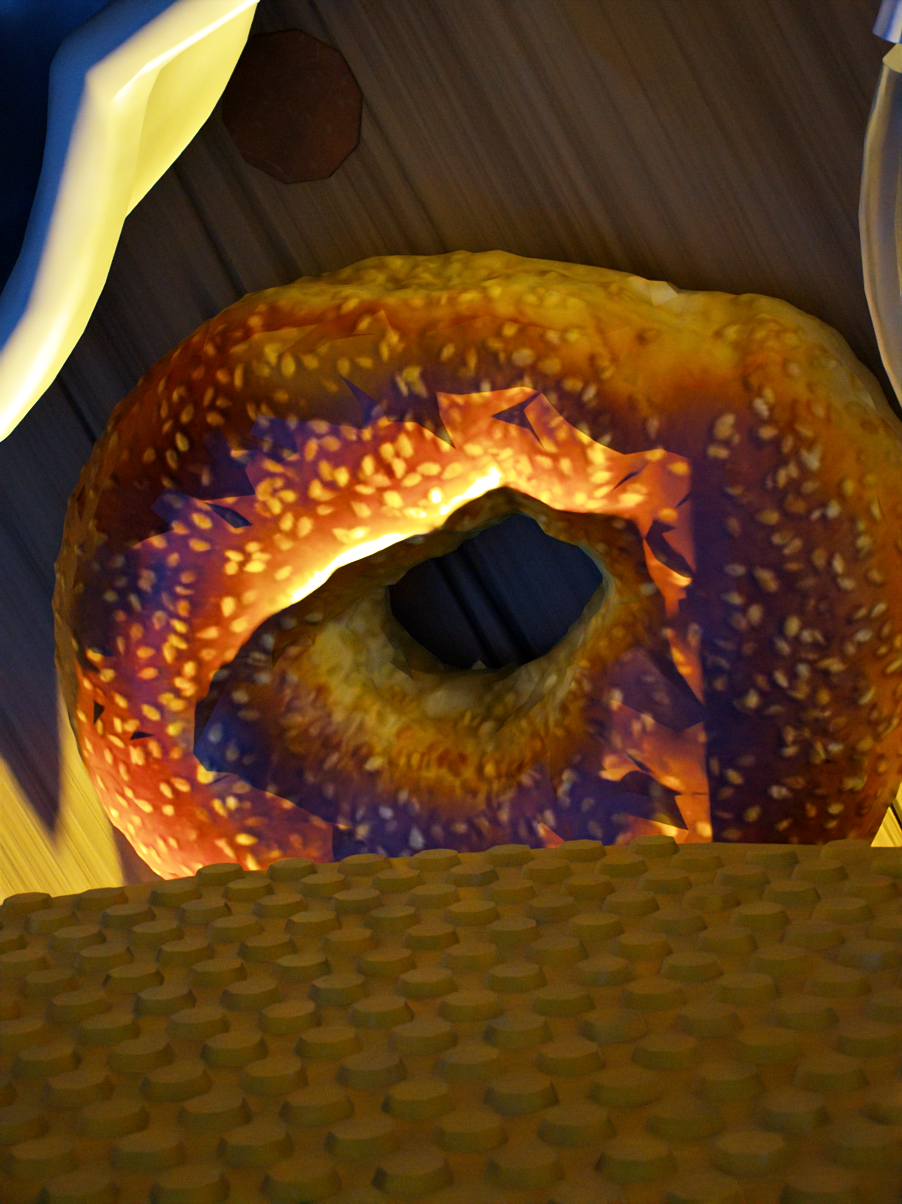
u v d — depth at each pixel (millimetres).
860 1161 89
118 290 296
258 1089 103
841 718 260
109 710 283
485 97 270
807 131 259
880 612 256
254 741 279
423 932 124
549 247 275
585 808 270
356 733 280
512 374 257
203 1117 99
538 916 127
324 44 274
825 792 263
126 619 277
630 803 268
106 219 185
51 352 190
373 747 279
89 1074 105
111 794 290
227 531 270
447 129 273
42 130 266
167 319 295
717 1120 94
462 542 276
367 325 262
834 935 119
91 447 306
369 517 266
